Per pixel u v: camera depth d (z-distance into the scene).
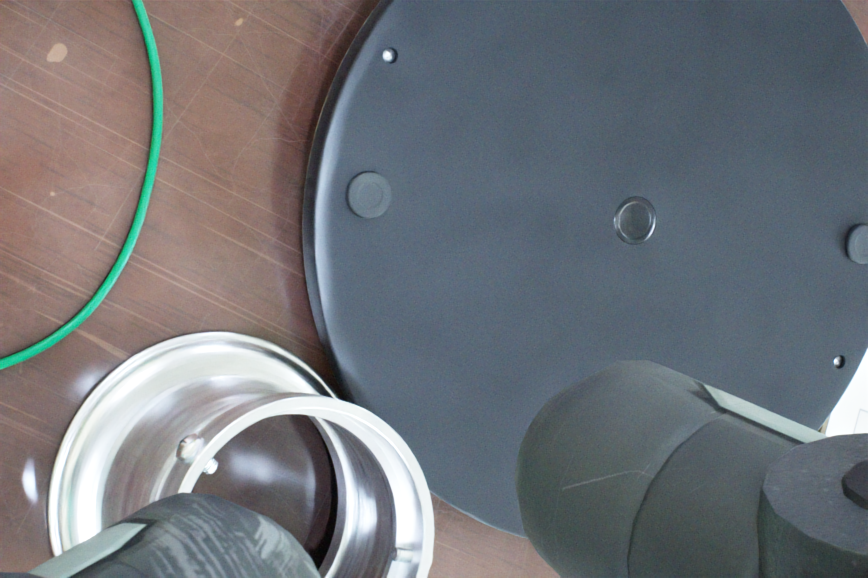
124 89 0.558
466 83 0.590
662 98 0.621
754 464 0.099
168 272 0.570
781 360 0.660
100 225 0.557
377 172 0.582
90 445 0.550
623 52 0.612
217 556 0.112
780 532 0.092
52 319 0.550
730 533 0.097
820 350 0.666
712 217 0.637
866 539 0.089
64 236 0.551
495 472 0.618
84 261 0.555
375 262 0.587
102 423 0.552
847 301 0.668
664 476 0.102
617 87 0.613
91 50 0.552
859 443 0.100
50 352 0.550
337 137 0.575
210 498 0.118
